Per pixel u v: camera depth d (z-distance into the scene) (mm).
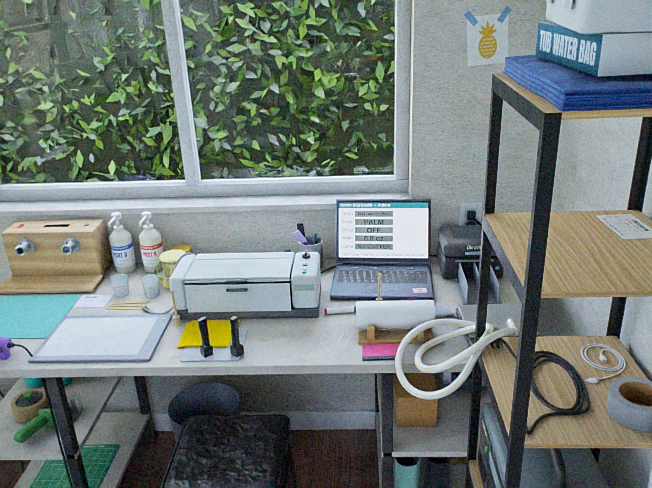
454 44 1875
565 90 904
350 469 2268
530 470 1328
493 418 1482
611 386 1239
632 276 1079
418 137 1993
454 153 2010
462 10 1836
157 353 1654
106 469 2118
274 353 1633
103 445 2226
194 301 1771
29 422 1829
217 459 1703
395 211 2033
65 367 1612
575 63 1013
